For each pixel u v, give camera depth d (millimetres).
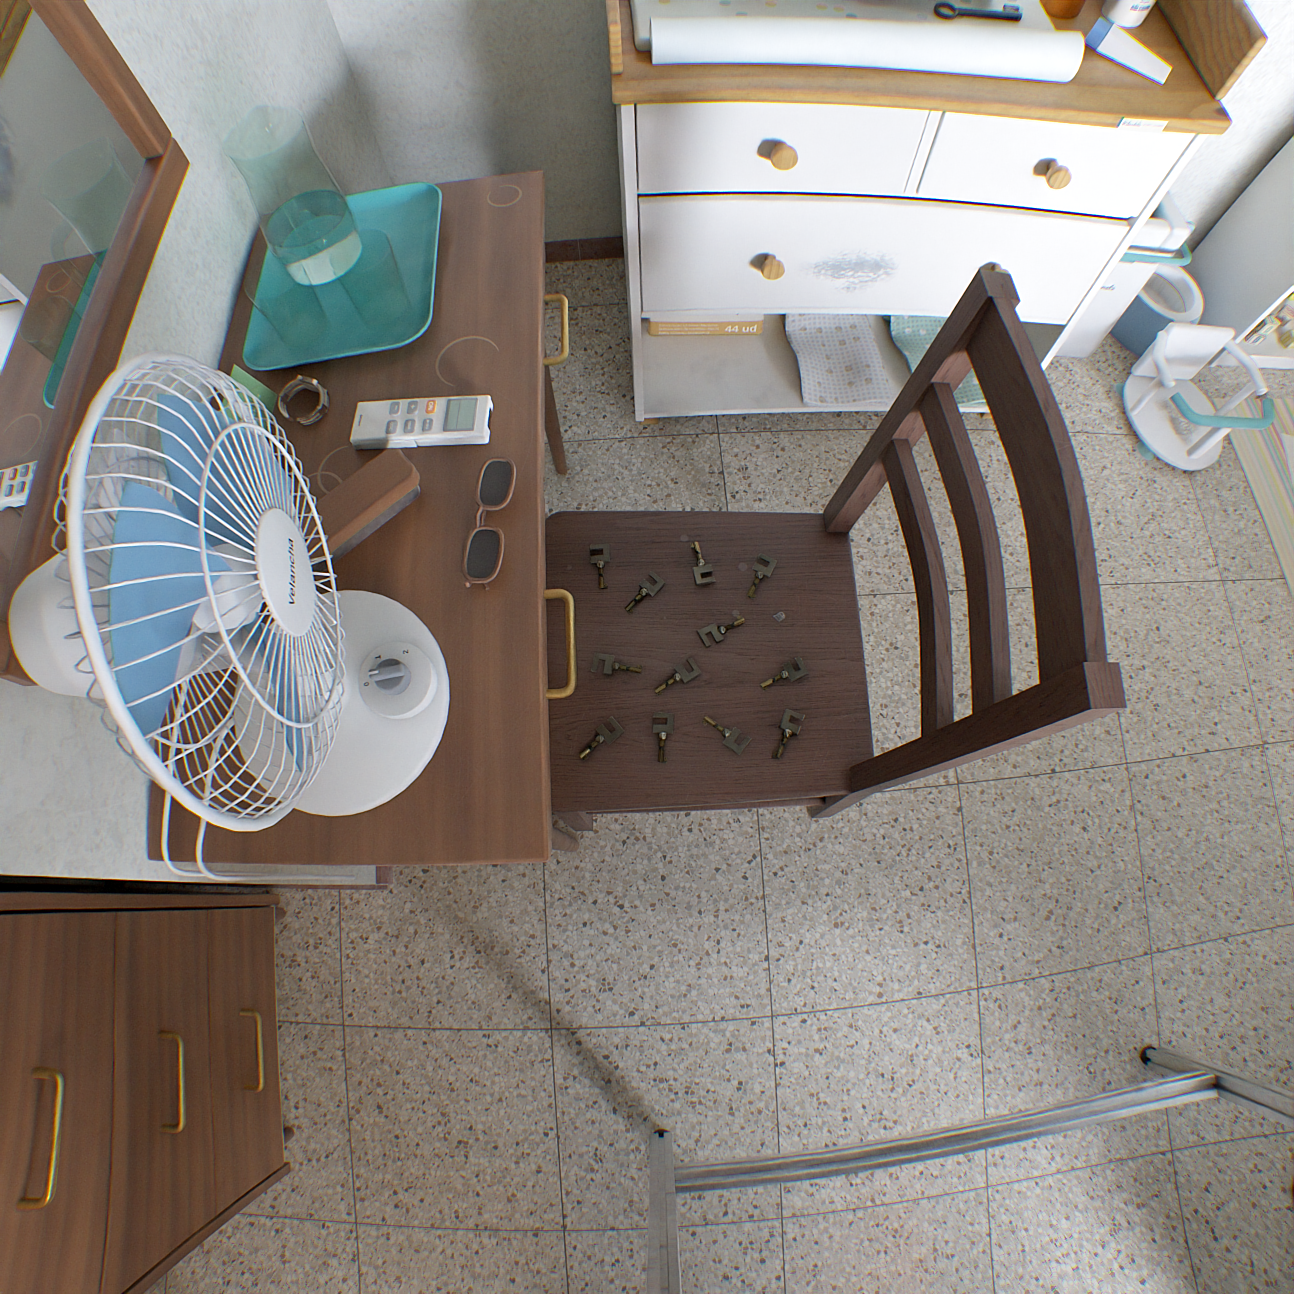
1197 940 1273
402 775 657
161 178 636
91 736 591
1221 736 1396
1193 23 824
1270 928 1270
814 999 1283
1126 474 1588
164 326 706
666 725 970
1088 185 931
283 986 1303
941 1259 1120
